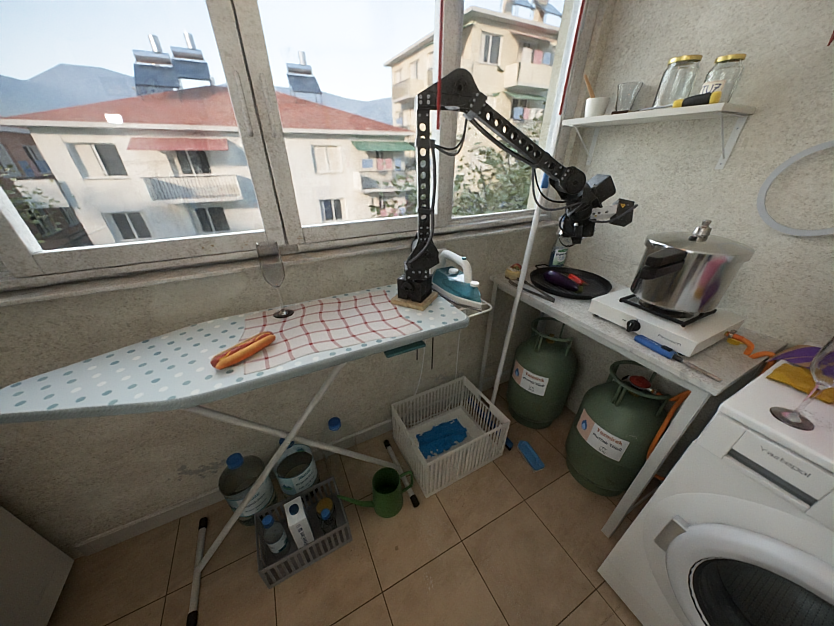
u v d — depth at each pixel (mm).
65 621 923
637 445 1048
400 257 1125
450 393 1578
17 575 828
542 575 1022
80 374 639
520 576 1020
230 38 665
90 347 805
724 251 749
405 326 810
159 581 1009
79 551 1060
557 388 1380
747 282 928
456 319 848
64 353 784
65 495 950
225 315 928
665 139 1027
